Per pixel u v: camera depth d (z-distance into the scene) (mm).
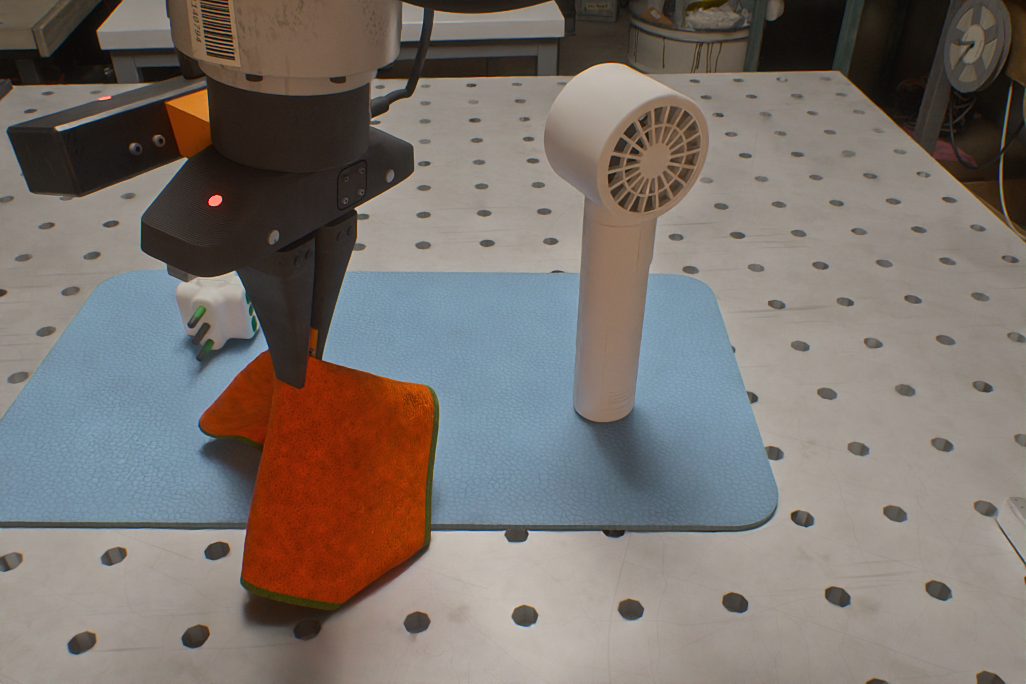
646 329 608
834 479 498
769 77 1027
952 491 491
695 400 547
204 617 420
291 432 405
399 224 733
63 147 314
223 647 407
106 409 535
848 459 511
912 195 785
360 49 297
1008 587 439
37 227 723
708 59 2658
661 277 663
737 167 829
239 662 400
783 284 664
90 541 456
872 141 881
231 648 406
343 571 420
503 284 653
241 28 281
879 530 468
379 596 430
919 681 396
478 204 763
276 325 377
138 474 491
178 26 294
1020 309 640
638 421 531
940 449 532
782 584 439
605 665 401
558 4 1703
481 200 769
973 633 417
